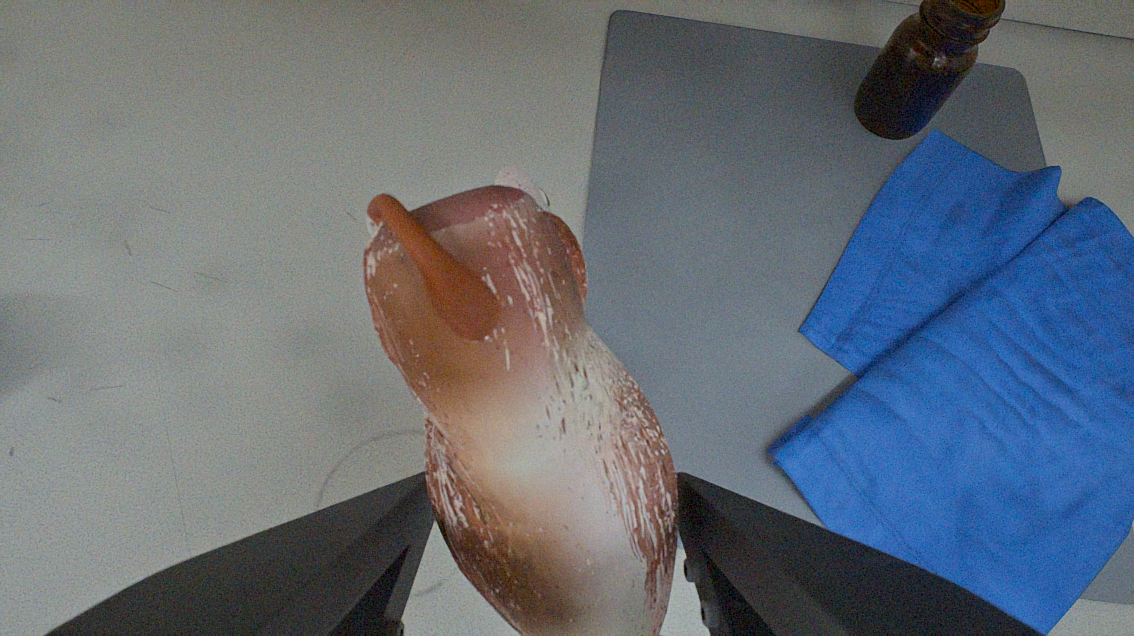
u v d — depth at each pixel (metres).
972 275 0.394
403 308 0.092
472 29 0.454
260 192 0.387
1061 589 0.323
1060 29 0.501
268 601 0.078
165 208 0.378
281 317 0.356
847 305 0.380
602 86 0.437
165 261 0.364
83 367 0.337
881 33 0.483
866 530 0.327
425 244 0.083
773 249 0.395
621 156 0.415
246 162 0.395
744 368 0.361
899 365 0.351
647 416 0.121
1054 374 0.366
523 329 0.094
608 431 0.108
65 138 0.393
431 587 0.307
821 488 0.326
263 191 0.388
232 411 0.333
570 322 0.099
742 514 0.112
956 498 0.337
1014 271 0.381
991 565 0.325
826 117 0.441
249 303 0.358
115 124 0.399
